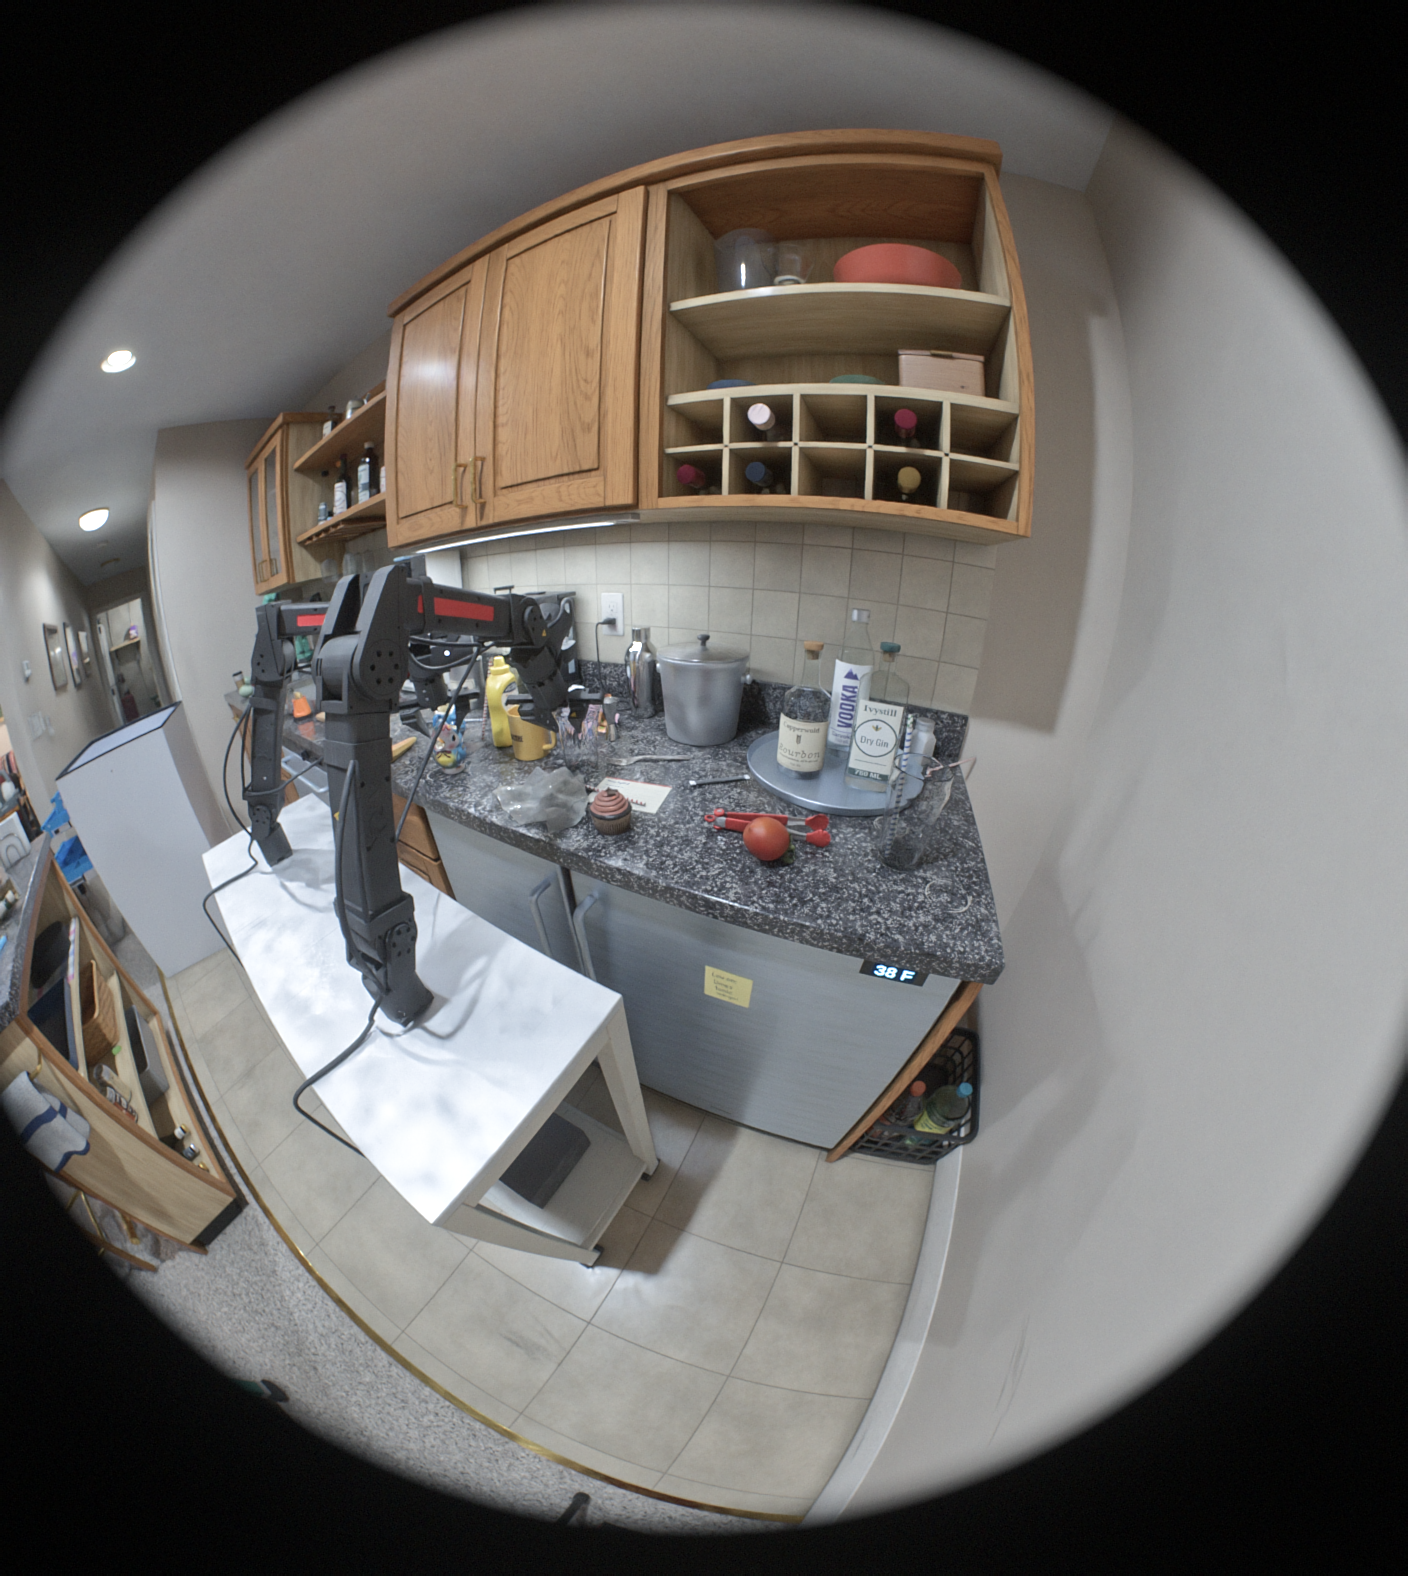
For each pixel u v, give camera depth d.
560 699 0.660
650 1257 0.601
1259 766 0.249
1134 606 0.573
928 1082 0.993
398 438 0.801
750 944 0.575
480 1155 0.259
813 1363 0.321
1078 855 0.720
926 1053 0.528
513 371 0.626
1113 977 0.475
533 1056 0.361
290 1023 0.320
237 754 1.664
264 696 0.479
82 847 0.653
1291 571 0.163
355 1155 0.671
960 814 0.693
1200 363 0.185
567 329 0.554
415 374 0.697
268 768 0.514
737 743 0.949
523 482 0.727
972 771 0.920
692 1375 0.313
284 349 0.761
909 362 0.502
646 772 0.822
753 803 0.728
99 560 1.362
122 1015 0.425
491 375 0.641
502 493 0.759
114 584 2.027
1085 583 0.653
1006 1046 0.756
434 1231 0.557
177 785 0.942
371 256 0.514
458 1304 0.393
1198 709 0.385
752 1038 0.676
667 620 1.073
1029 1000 0.741
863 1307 0.440
